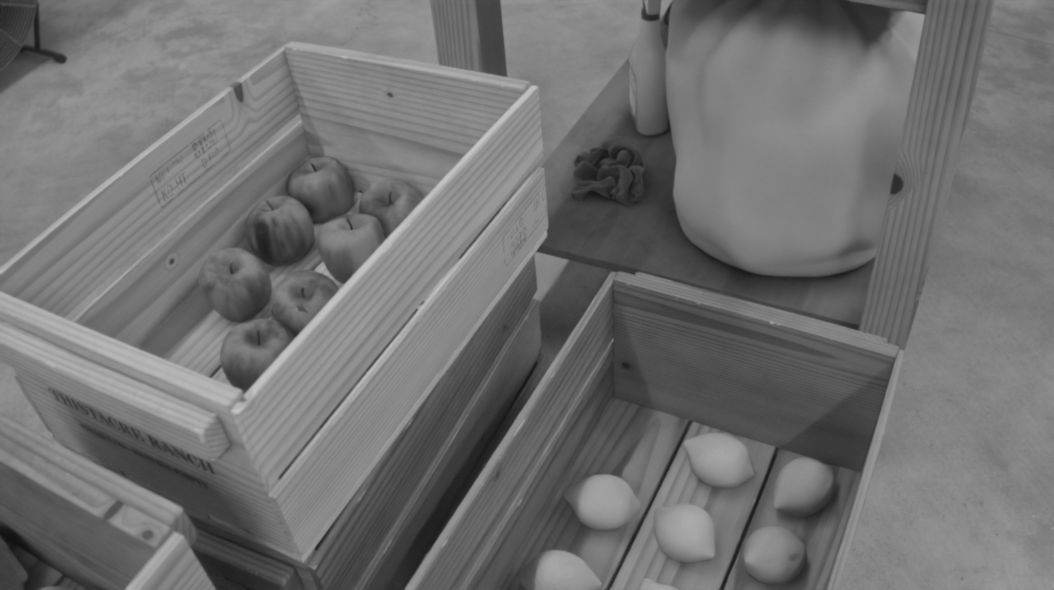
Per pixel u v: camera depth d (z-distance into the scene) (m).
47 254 0.756
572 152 1.692
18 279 0.734
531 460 0.859
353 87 0.955
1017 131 2.077
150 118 2.362
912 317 1.203
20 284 0.738
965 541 1.297
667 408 1.026
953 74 0.965
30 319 0.666
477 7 1.191
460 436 0.939
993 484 1.366
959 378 1.531
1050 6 2.579
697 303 0.904
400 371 0.773
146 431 0.632
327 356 0.667
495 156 0.826
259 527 0.706
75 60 2.679
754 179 1.243
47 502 0.570
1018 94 2.201
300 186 0.983
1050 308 1.638
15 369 0.689
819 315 1.344
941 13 0.927
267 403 0.615
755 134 1.204
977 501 1.346
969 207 1.873
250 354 0.793
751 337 0.900
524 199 0.908
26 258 0.737
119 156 2.235
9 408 1.620
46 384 0.673
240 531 0.733
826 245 1.294
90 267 0.805
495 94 0.878
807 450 0.967
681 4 1.339
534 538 0.925
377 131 0.982
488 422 1.005
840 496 0.934
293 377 0.635
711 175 1.303
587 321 0.900
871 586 1.260
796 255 1.311
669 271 1.435
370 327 0.711
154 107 2.405
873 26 1.185
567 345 0.877
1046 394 1.488
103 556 0.589
